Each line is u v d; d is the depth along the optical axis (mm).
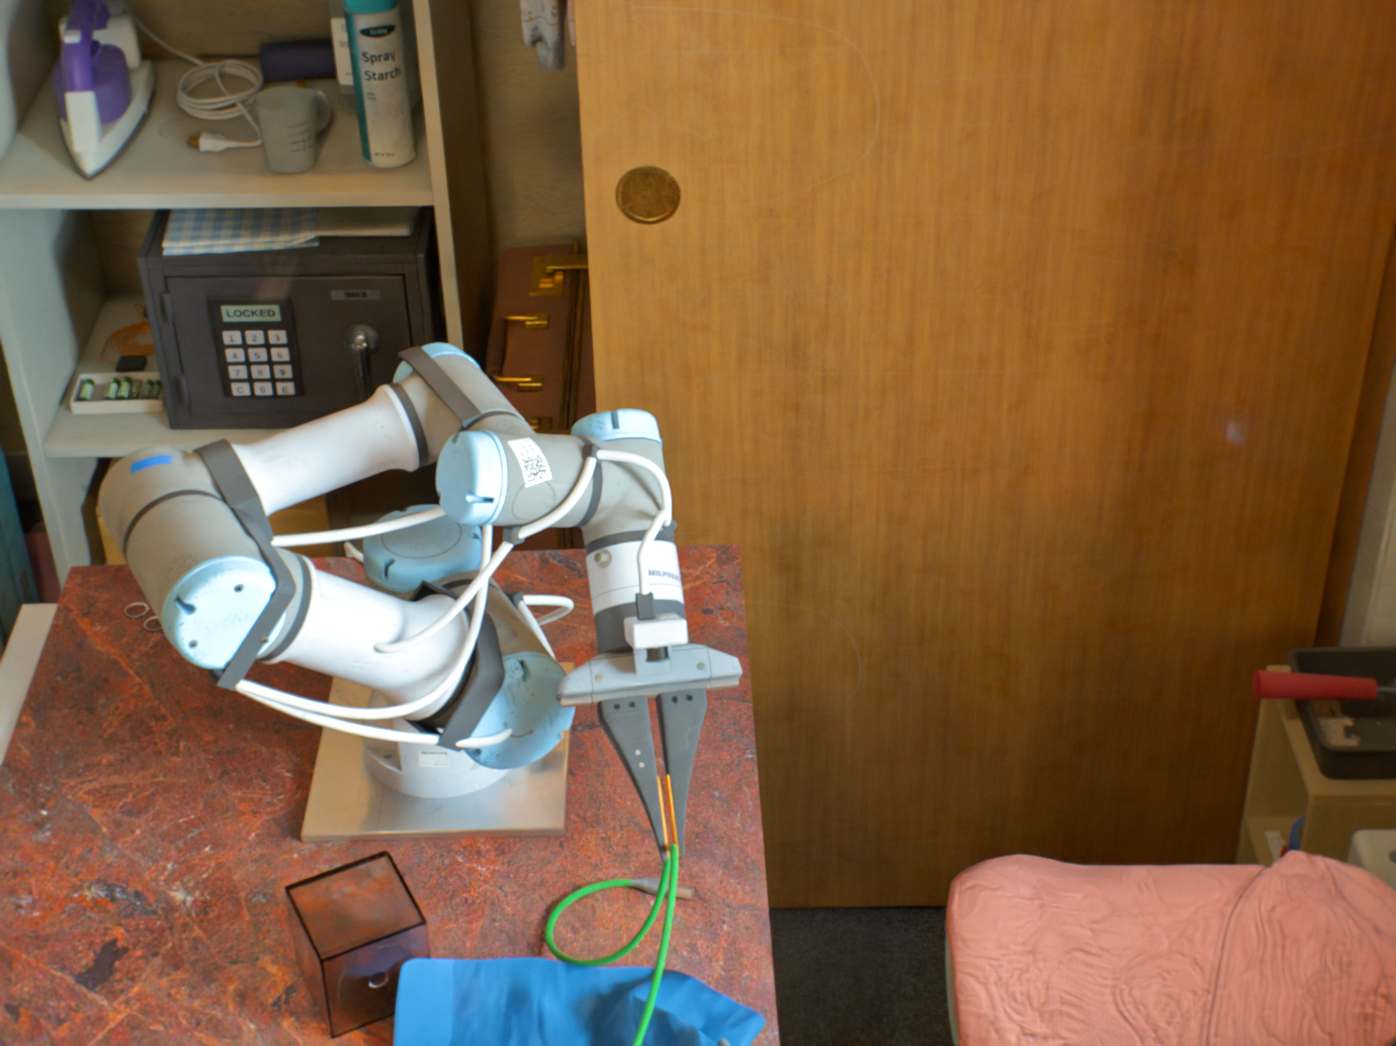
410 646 1485
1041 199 2064
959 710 2424
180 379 2788
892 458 2231
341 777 1735
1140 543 2295
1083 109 2013
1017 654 2379
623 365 2165
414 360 1559
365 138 2658
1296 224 2083
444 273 2676
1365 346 2161
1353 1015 1691
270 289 2723
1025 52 1981
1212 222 2081
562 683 1482
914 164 2042
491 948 1597
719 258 2097
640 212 2068
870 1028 2467
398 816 1698
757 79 1992
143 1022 1550
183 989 1573
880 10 1957
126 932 1619
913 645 2371
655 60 1981
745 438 2215
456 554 1626
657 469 1493
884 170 2045
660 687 1500
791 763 2467
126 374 2931
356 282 2718
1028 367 2170
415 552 1629
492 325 2794
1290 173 2053
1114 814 2514
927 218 2074
